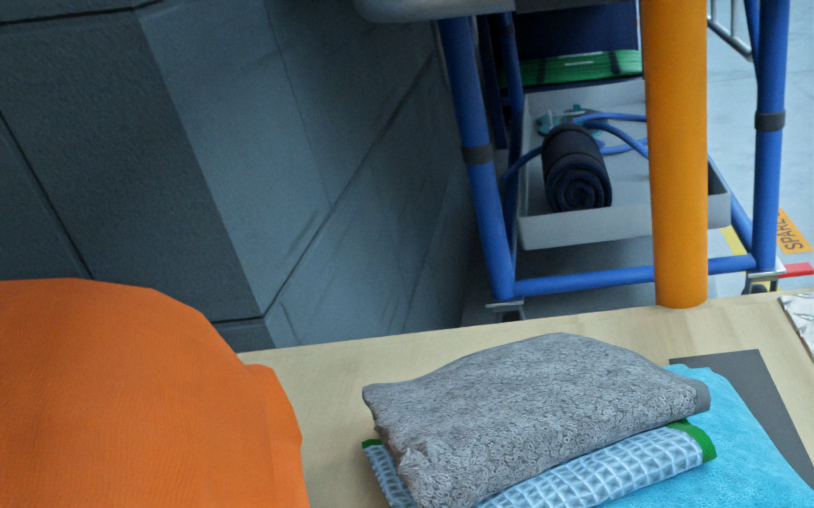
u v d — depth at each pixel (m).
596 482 0.286
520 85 2.148
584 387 0.313
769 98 1.074
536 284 1.235
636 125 1.908
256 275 0.635
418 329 1.213
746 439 0.326
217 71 0.607
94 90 0.524
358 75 1.028
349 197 0.923
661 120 0.399
